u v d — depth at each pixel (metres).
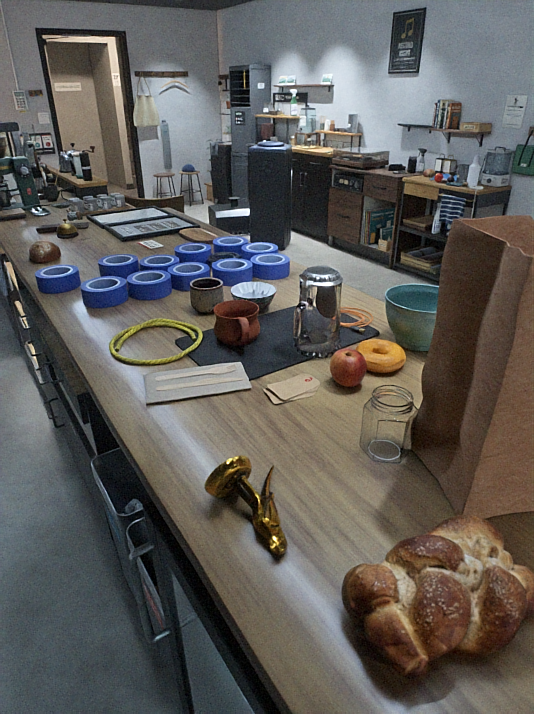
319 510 0.640
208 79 6.521
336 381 0.900
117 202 2.485
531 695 0.436
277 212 4.720
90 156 8.406
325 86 4.901
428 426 0.695
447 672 0.457
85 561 1.676
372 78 4.449
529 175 3.414
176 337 1.091
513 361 0.497
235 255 1.520
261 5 5.451
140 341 1.075
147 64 6.026
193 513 0.637
